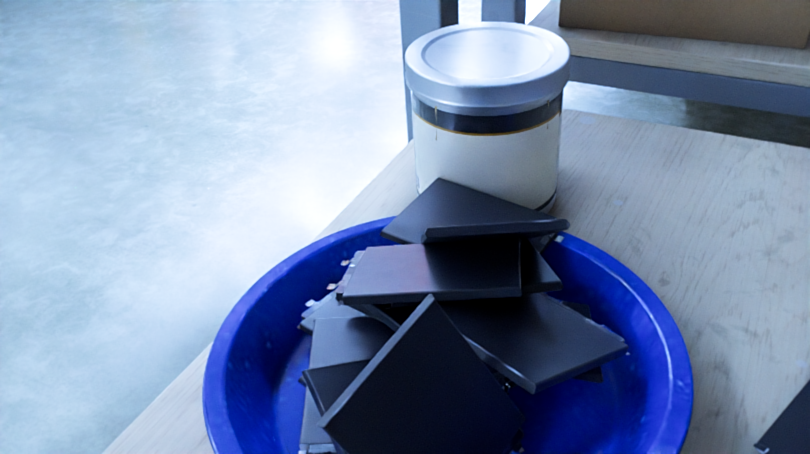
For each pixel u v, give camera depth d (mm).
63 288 764
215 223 844
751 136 934
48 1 1552
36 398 641
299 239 810
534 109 449
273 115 1059
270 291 416
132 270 782
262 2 1467
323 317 413
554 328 357
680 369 349
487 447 320
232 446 327
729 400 371
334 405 274
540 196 492
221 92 1133
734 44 727
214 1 1490
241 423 348
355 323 400
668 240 479
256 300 408
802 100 694
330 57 1220
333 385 336
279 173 926
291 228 828
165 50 1288
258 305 408
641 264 461
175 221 852
